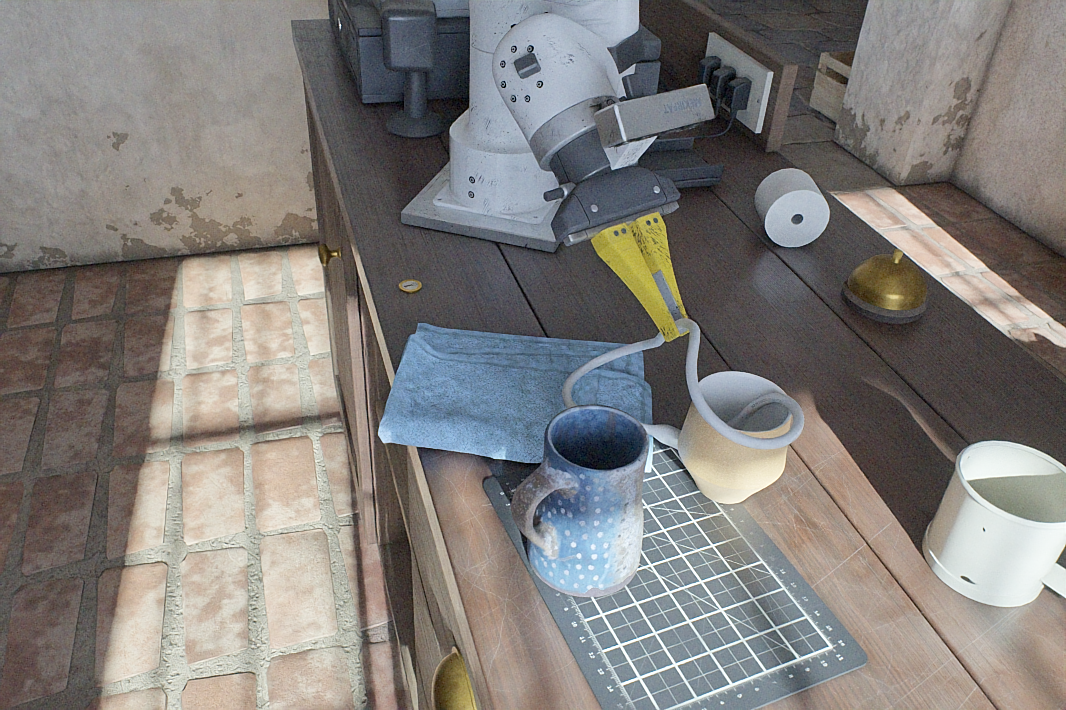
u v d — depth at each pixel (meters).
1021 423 0.782
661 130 0.615
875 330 0.890
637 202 0.684
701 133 1.282
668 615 0.594
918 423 0.775
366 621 1.687
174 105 2.464
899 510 0.688
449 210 1.017
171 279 2.610
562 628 0.581
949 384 0.823
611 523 0.568
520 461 0.703
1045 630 0.603
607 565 0.585
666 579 0.618
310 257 2.750
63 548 1.790
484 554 0.632
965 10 3.031
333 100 1.312
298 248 2.790
